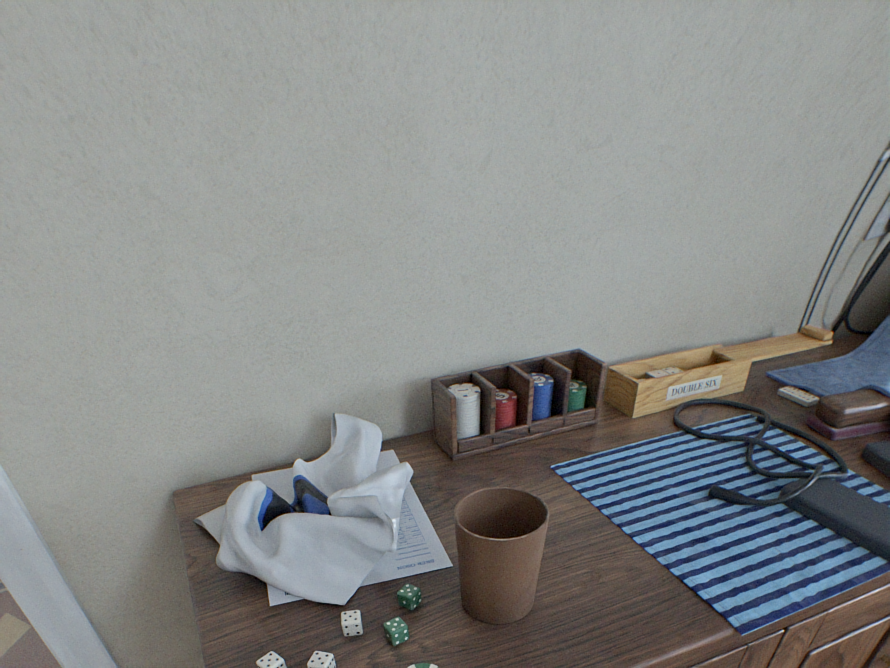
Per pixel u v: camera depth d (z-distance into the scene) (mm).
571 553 545
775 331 884
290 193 536
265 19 474
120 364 571
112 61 460
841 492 568
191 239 529
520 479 643
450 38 519
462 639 470
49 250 497
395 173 559
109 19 453
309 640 477
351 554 509
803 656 577
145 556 714
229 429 658
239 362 617
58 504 632
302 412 679
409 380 706
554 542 558
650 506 592
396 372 693
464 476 653
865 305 926
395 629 459
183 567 745
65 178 478
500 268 662
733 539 548
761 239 770
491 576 441
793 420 721
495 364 738
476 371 674
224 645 477
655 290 757
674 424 720
